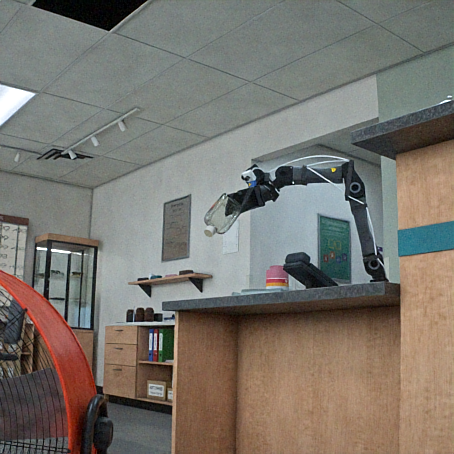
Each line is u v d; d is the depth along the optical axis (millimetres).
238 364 2041
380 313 1615
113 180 7346
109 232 7227
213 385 1968
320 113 4723
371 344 1622
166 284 6086
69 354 1069
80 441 1001
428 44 3844
